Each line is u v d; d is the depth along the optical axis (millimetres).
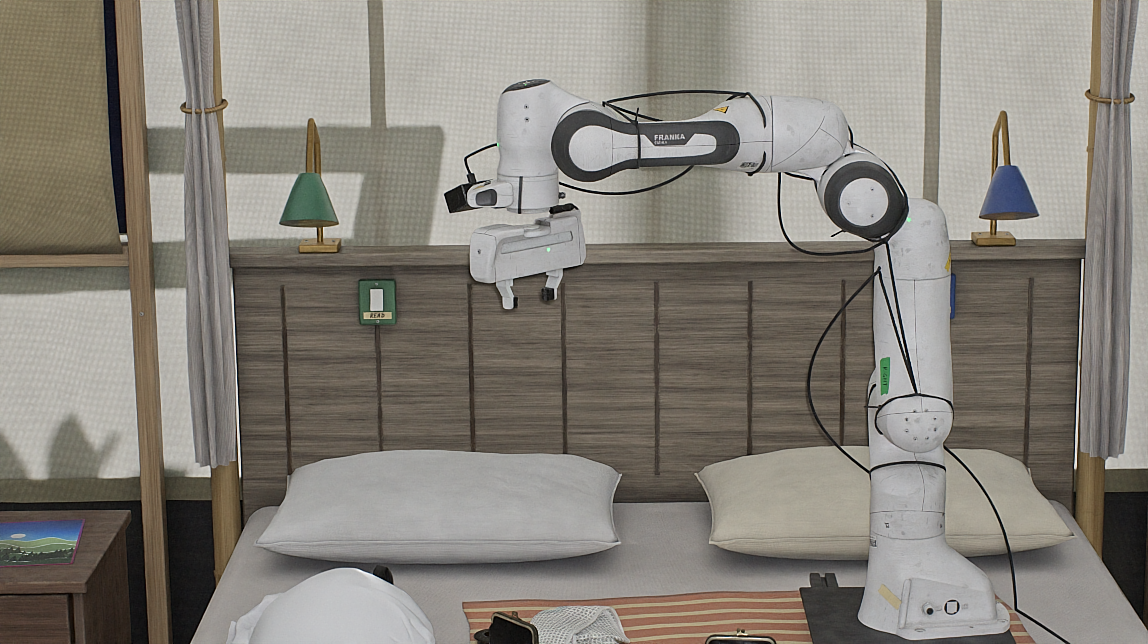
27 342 4462
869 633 3558
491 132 4386
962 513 3974
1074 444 4397
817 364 4365
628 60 4348
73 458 4515
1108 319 4201
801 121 3411
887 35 4337
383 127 4378
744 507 4004
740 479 4120
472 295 4340
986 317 4344
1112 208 4171
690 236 4423
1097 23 4216
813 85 4366
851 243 4320
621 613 3796
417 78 4360
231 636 3654
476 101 4371
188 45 4109
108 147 4302
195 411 4256
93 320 4458
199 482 4525
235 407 4334
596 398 4381
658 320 4346
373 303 4316
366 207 4414
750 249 4280
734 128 3385
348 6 4335
